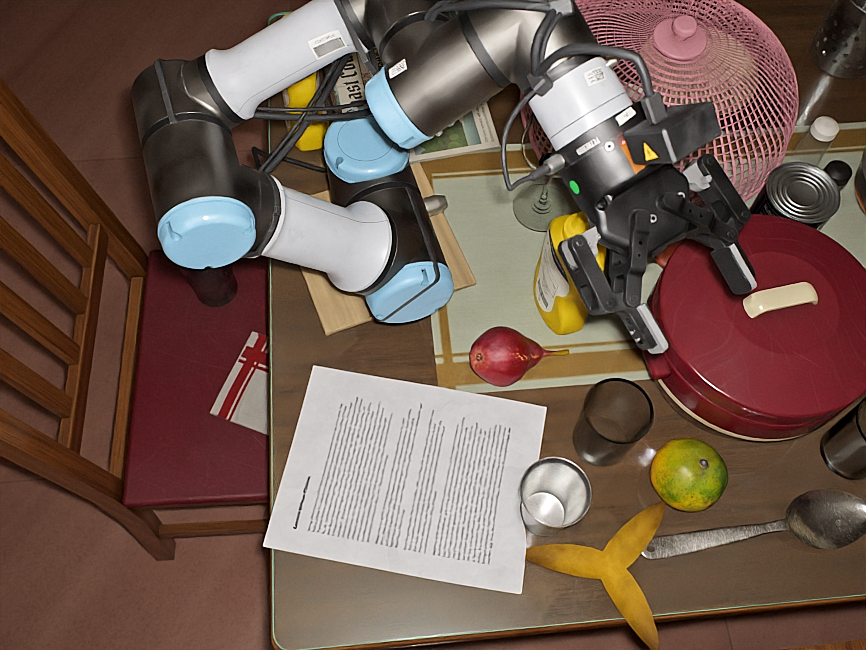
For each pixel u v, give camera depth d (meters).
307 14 0.664
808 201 0.961
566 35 0.568
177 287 1.377
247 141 2.071
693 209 0.599
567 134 0.582
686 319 0.855
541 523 0.812
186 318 1.352
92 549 1.628
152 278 1.384
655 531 0.891
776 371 0.825
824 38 1.175
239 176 0.670
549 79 0.570
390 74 0.610
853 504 0.915
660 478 0.885
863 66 1.173
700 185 0.617
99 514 1.658
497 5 0.565
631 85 1.118
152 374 1.308
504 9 0.572
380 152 0.858
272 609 0.863
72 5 2.262
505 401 0.967
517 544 0.892
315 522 0.902
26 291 1.874
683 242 0.901
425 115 0.611
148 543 1.477
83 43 2.203
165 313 1.356
